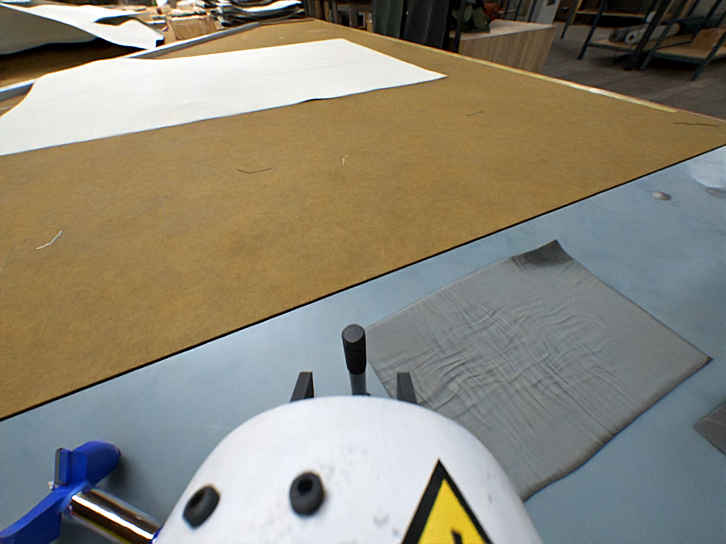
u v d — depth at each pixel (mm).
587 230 256
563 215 273
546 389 162
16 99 677
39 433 159
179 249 264
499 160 355
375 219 282
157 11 2003
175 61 914
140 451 150
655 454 139
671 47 3345
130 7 2205
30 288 238
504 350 179
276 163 378
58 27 1042
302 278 232
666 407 153
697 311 193
